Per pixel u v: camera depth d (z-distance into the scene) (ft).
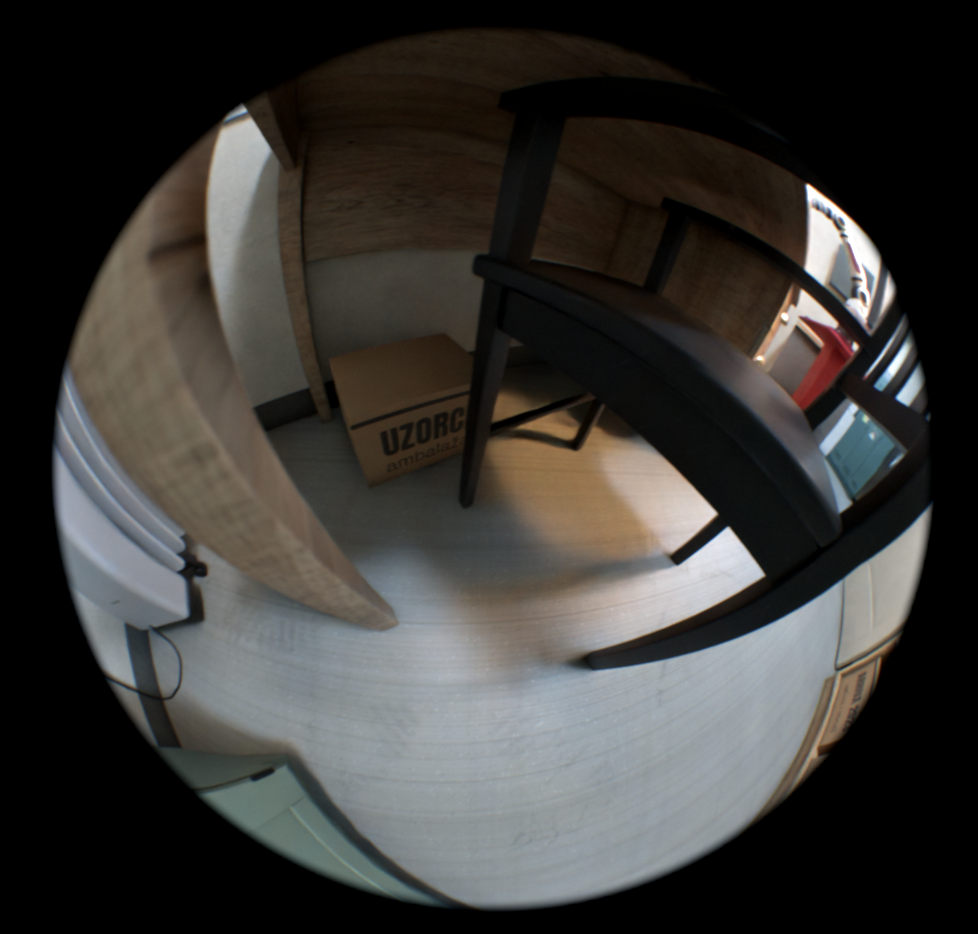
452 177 1.097
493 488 1.969
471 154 0.976
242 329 1.218
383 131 0.602
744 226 0.709
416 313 2.029
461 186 1.182
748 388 0.424
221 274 0.815
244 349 1.330
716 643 0.519
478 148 0.945
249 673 0.797
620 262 2.186
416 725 0.922
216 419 0.166
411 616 1.315
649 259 1.898
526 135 0.337
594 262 2.233
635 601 1.547
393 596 1.366
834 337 0.867
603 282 0.796
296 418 2.043
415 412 1.547
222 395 0.183
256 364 1.482
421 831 0.416
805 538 0.289
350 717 0.861
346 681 0.992
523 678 1.180
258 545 0.285
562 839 0.397
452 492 1.888
